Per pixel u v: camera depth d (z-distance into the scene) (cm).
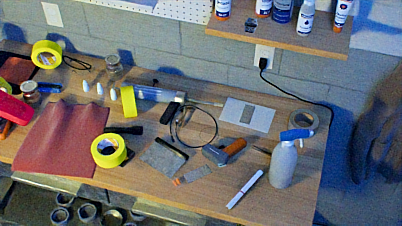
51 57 221.3
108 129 195.2
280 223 171.5
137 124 199.8
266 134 196.0
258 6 166.9
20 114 196.2
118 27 206.8
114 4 181.1
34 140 194.9
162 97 202.9
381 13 166.3
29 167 187.4
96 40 216.5
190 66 211.5
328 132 216.9
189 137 195.4
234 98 208.1
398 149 196.1
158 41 206.0
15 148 192.7
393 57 177.9
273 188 180.3
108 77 216.0
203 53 203.6
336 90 197.5
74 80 215.5
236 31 165.2
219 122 200.0
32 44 231.1
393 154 199.5
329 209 260.4
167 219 184.1
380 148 194.6
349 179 236.9
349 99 199.0
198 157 189.3
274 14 165.9
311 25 160.6
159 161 187.7
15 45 230.1
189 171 185.3
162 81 214.7
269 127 198.1
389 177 206.5
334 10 170.7
